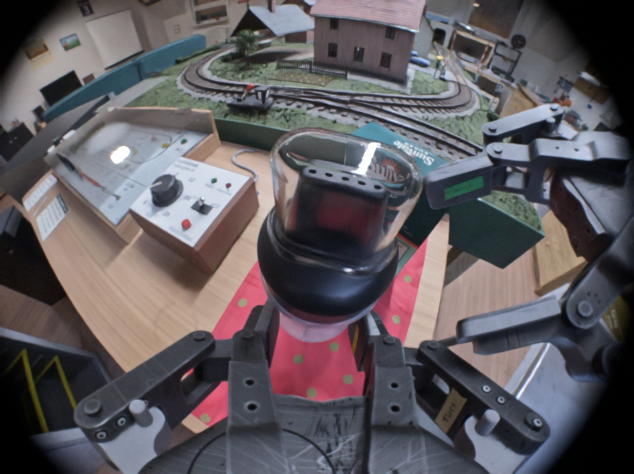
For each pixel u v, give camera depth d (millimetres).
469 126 450
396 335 241
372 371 65
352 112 414
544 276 943
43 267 773
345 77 560
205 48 953
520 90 1520
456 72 827
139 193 318
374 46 525
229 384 51
